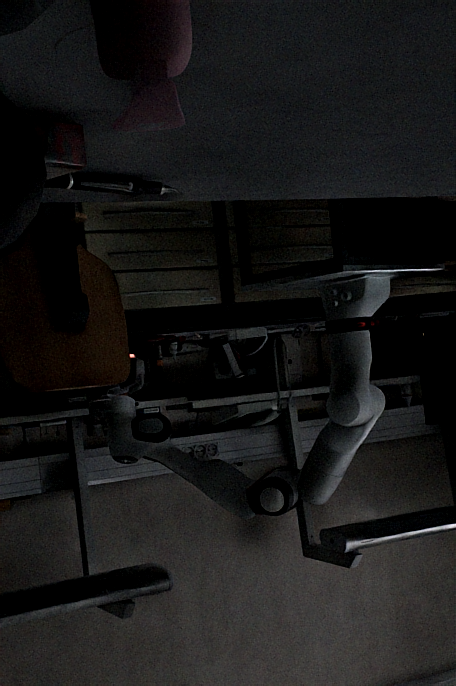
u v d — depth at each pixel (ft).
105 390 10.134
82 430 11.517
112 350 8.370
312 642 12.666
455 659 13.637
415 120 2.457
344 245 8.660
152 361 11.313
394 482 13.429
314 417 12.945
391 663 13.172
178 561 11.929
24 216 0.222
